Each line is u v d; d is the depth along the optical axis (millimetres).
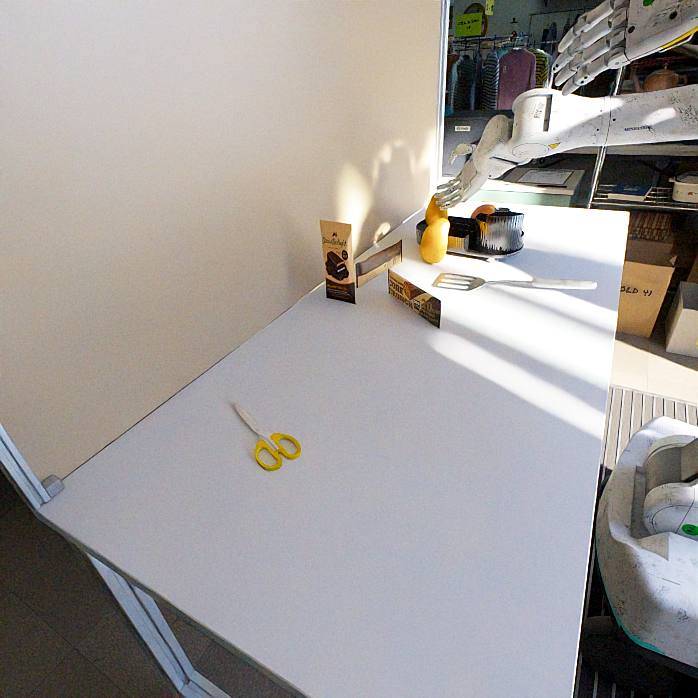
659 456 959
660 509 869
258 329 887
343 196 1059
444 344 804
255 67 728
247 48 705
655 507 873
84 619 1179
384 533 492
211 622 425
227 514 527
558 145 804
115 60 533
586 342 778
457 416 642
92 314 578
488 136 888
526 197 2195
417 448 595
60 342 550
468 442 598
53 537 1399
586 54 464
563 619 406
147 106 581
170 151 625
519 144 812
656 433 1088
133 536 511
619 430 1614
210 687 839
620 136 769
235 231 771
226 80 683
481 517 501
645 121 742
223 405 700
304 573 460
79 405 590
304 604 433
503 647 391
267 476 572
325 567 464
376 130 1128
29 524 1447
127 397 653
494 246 1077
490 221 1051
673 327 1974
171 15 582
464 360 758
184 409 698
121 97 549
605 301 896
